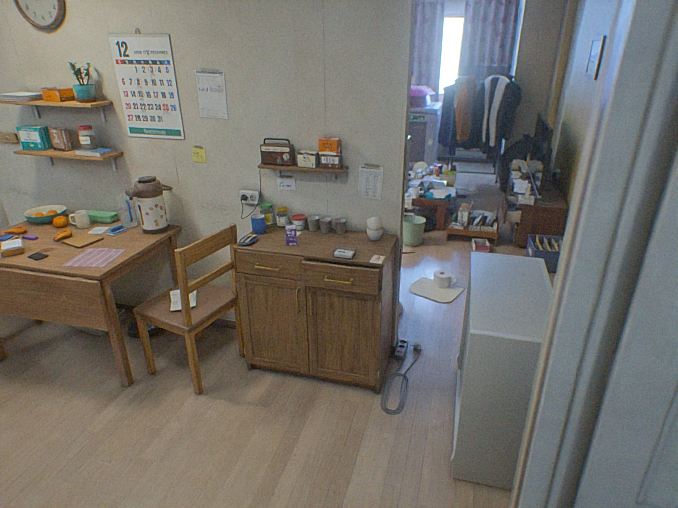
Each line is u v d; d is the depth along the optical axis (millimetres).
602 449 1255
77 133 2847
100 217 2911
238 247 2400
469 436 1955
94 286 2270
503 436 1910
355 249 2367
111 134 2785
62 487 2049
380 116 2319
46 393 2588
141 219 2729
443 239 4519
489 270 2223
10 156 3060
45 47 2667
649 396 1148
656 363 1111
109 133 2786
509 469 1972
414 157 6750
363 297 2304
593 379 1227
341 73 2286
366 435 2293
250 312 2545
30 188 3127
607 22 3551
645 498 1261
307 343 2519
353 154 2435
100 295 2296
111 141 2805
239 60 2396
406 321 3212
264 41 2323
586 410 1269
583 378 1220
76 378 2699
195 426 2355
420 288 3616
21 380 2689
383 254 2310
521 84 5729
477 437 1946
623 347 1127
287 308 2466
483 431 1925
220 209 2794
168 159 2749
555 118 5520
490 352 1766
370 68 2240
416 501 1969
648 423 1176
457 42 6828
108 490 2031
